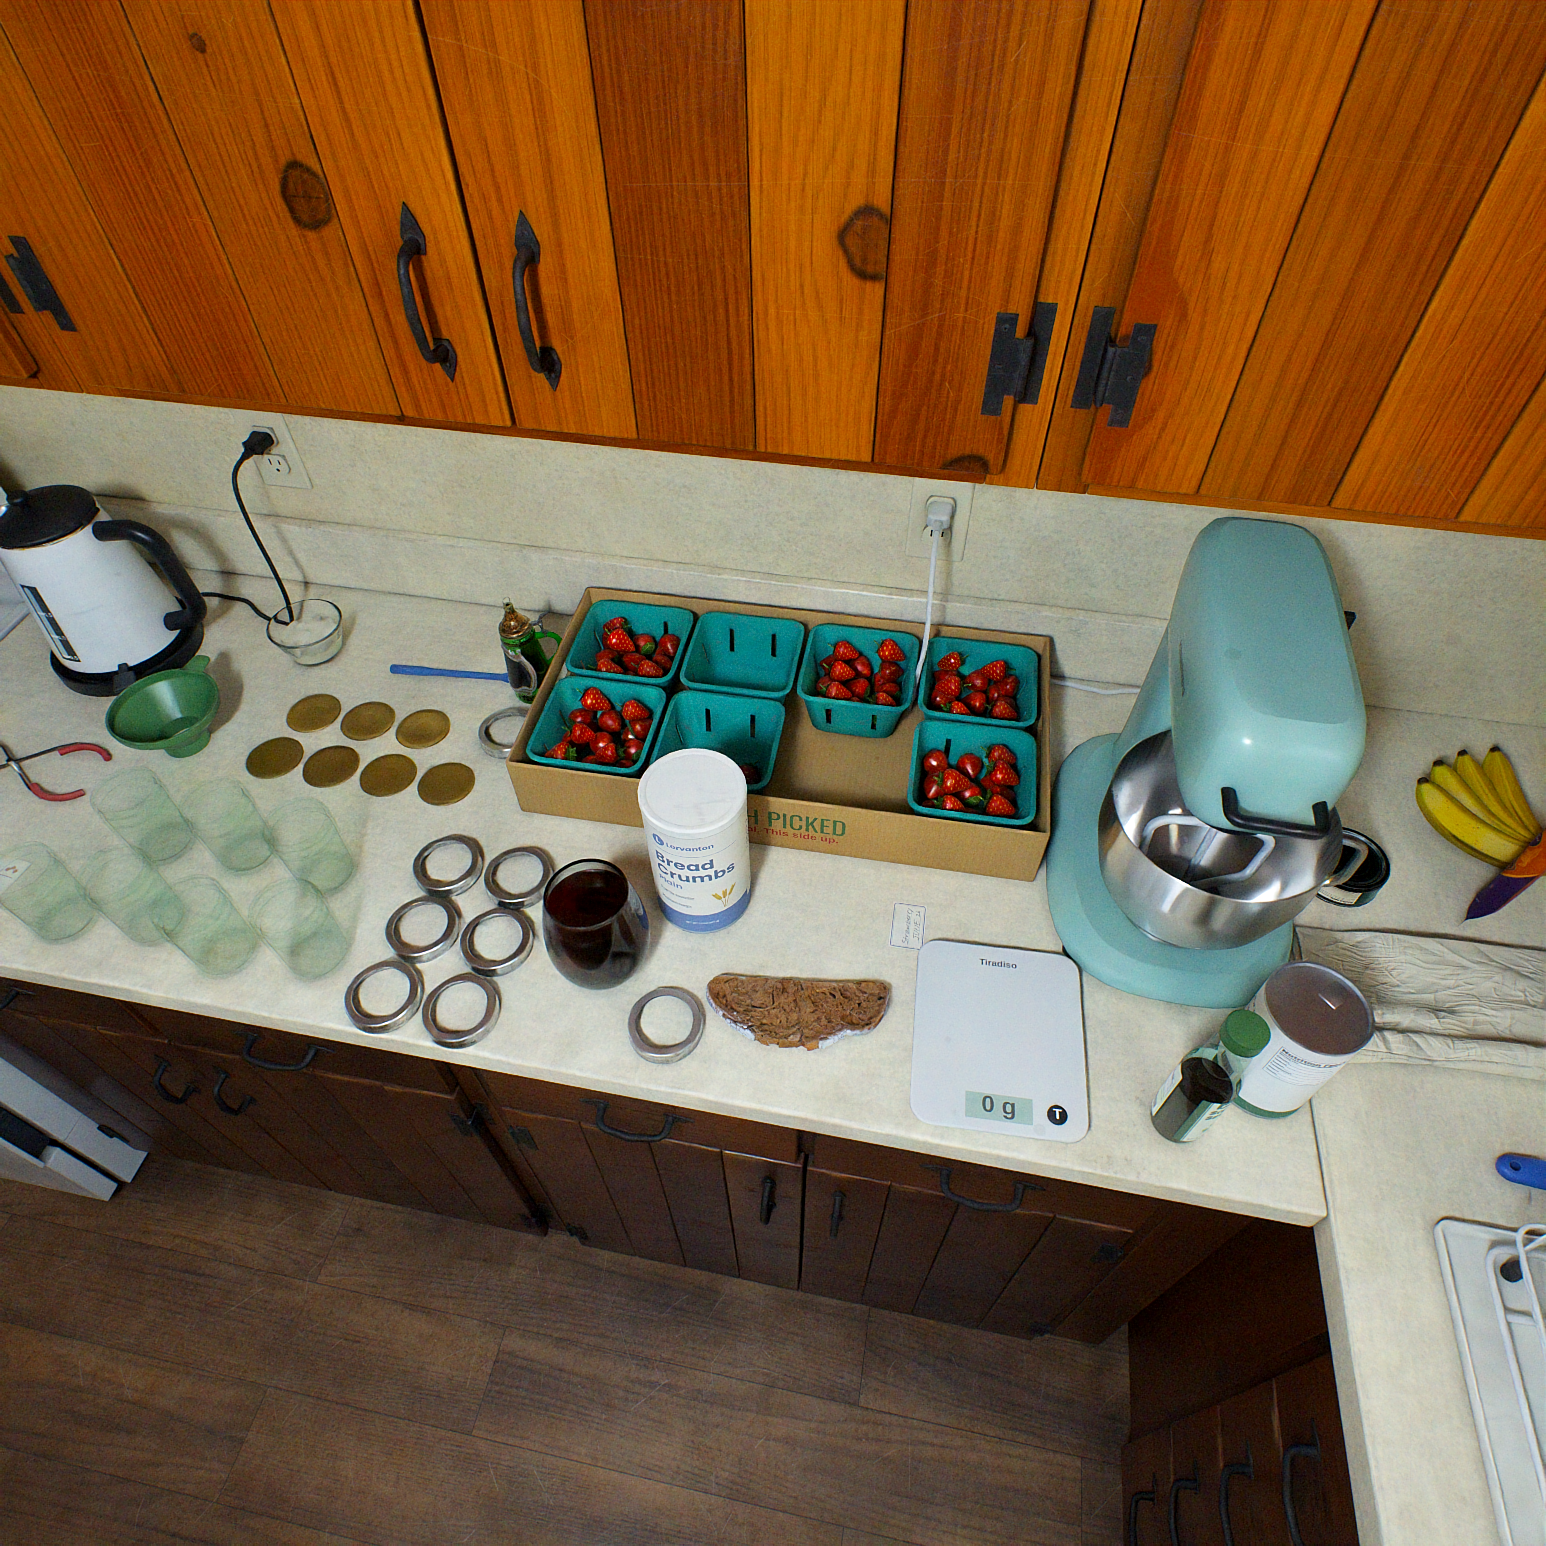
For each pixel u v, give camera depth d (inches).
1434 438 25.55
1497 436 25.20
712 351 27.60
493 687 49.98
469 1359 62.31
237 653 51.83
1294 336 24.35
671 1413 60.33
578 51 22.69
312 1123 52.84
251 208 27.04
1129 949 38.32
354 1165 57.96
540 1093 42.25
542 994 38.93
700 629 48.14
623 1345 62.71
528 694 48.41
